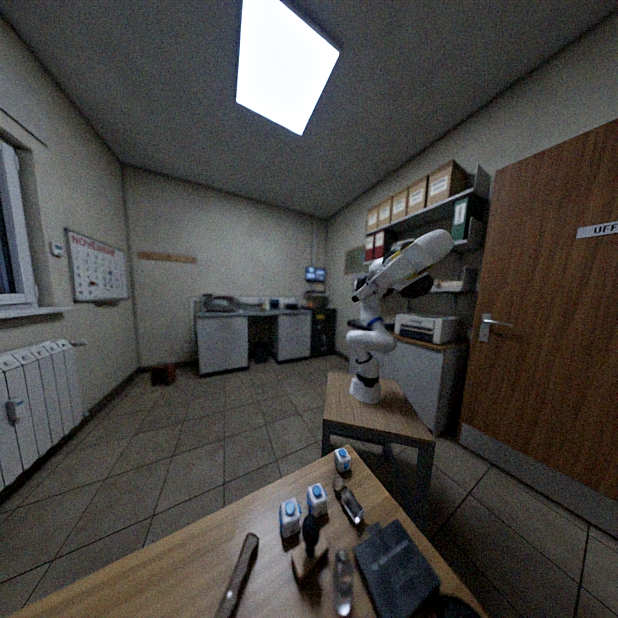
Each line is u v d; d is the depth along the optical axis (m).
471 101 1.243
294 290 3.118
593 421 0.793
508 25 0.889
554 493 0.891
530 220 0.933
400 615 0.205
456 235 1.220
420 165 1.696
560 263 0.856
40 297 1.111
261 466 1.056
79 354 1.325
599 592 0.617
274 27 0.904
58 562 0.662
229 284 2.601
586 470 0.811
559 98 0.983
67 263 1.243
